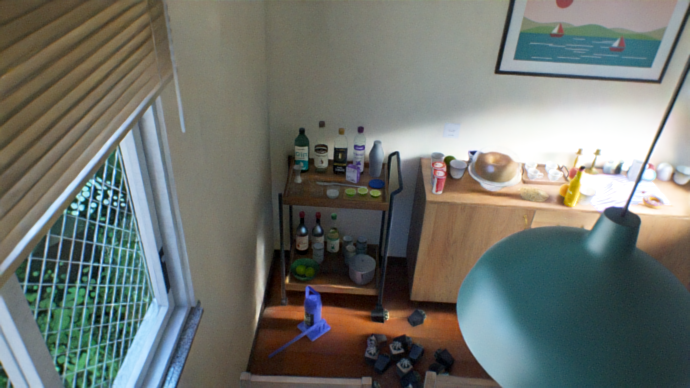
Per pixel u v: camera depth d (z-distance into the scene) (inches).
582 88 104.89
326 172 112.95
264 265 117.32
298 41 101.44
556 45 99.47
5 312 29.52
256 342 111.03
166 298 59.60
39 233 27.67
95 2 32.84
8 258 25.80
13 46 25.57
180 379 59.70
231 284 83.89
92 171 32.96
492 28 98.72
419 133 111.94
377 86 106.17
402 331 115.49
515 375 25.51
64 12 28.92
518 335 25.48
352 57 102.89
